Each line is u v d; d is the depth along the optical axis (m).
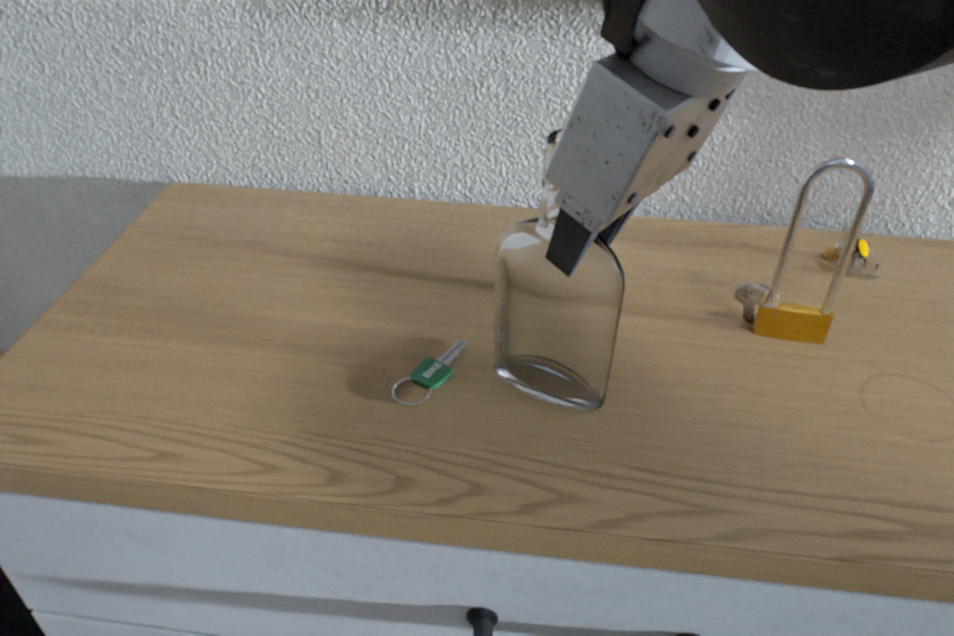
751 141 0.640
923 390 0.499
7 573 0.518
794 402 0.489
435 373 0.501
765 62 0.179
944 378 0.509
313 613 0.497
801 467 0.445
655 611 0.445
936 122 0.610
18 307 0.871
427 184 0.705
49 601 0.534
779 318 0.530
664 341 0.537
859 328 0.552
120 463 0.441
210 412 0.475
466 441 0.458
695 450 0.455
